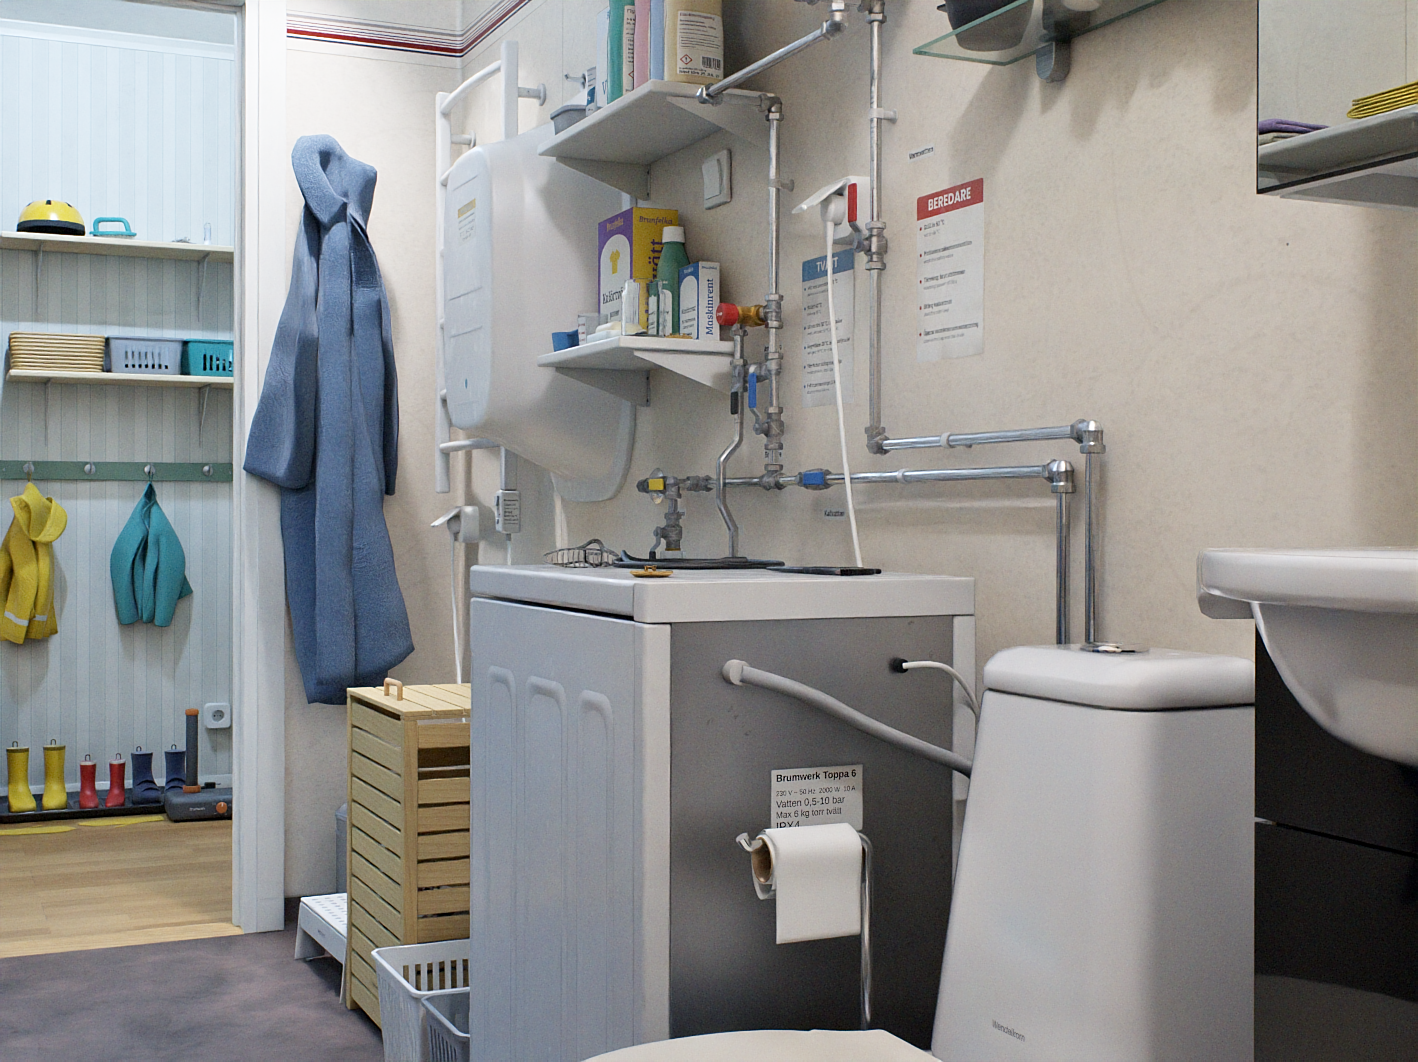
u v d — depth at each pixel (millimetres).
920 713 1871
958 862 1606
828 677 1823
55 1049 2940
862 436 2287
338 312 3717
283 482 3692
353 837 3165
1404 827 1124
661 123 2637
